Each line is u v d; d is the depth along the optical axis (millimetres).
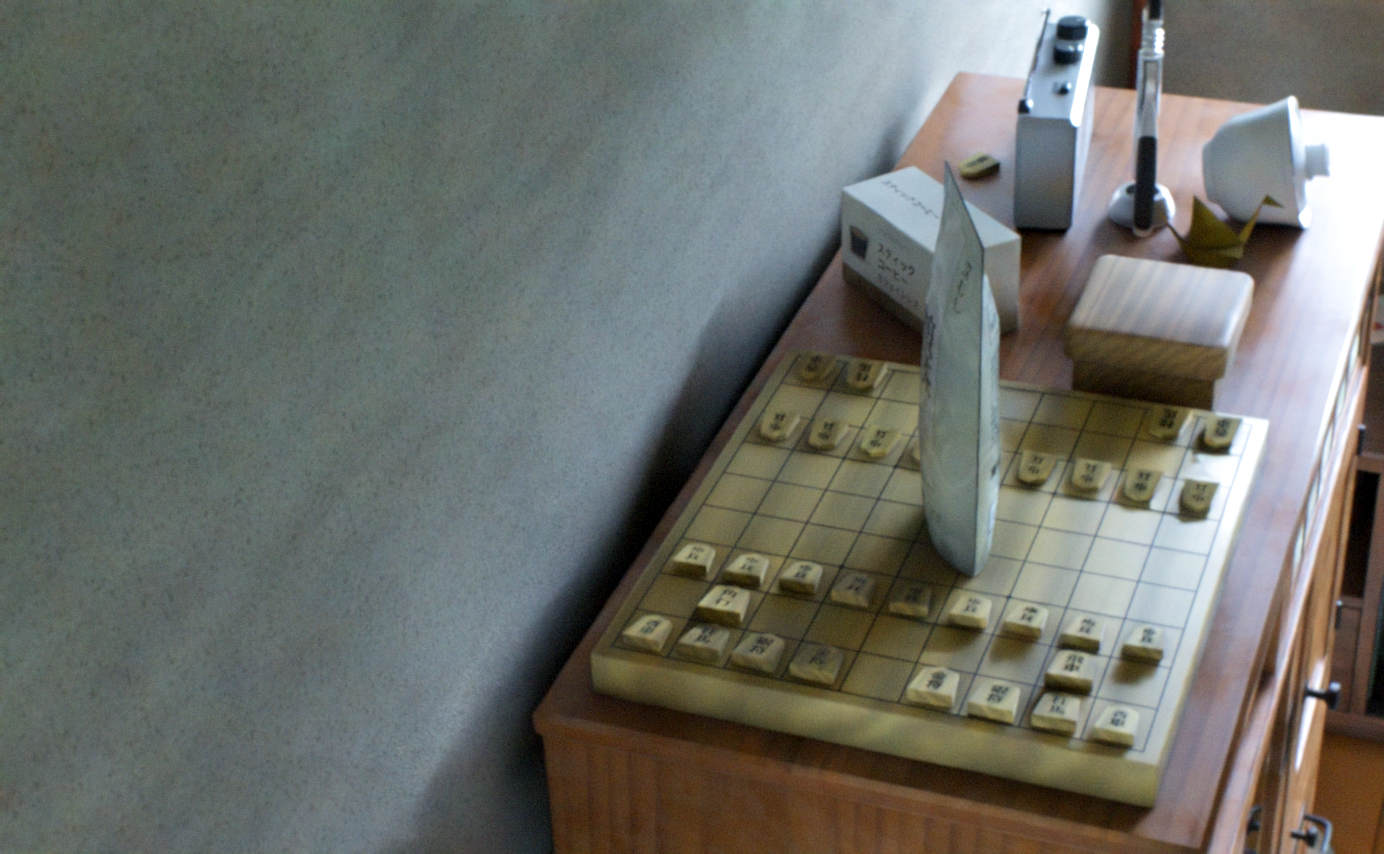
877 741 1356
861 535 1485
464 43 1248
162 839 1085
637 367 1568
